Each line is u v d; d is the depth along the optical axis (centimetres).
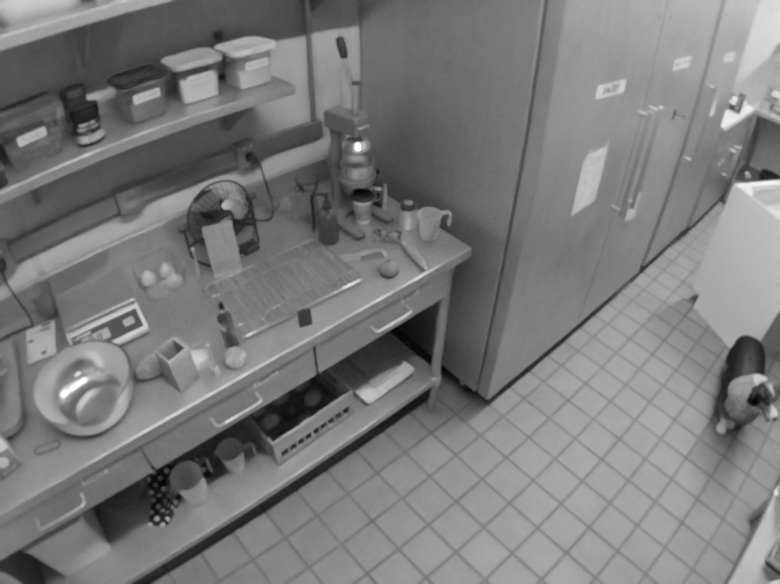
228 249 152.4
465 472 206.0
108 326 131.6
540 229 163.7
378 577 172.7
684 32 165.1
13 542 100.0
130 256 158.8
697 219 331.4
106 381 123.2
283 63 161.7
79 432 104.5
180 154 155.1
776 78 337.3
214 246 149.8
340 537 184.1
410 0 147.5
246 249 162.3
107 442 110.2
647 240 263.8
